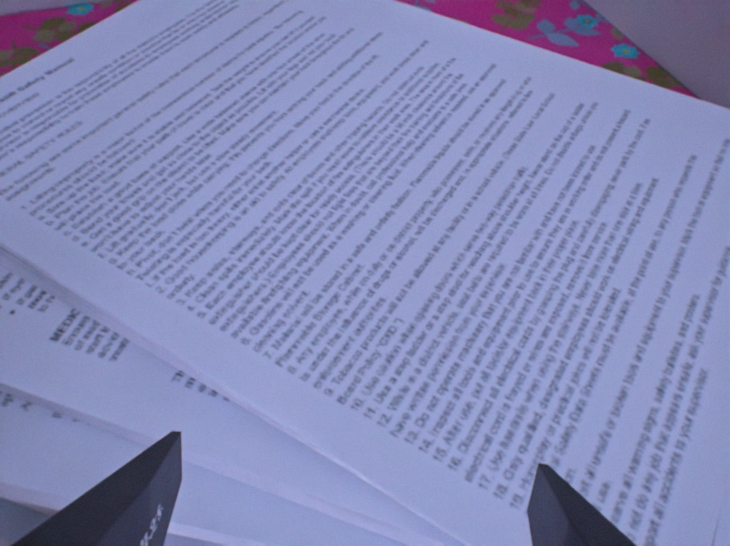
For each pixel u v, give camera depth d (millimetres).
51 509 231
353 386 169
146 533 85
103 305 186
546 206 215
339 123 243
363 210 213
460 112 249
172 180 221
